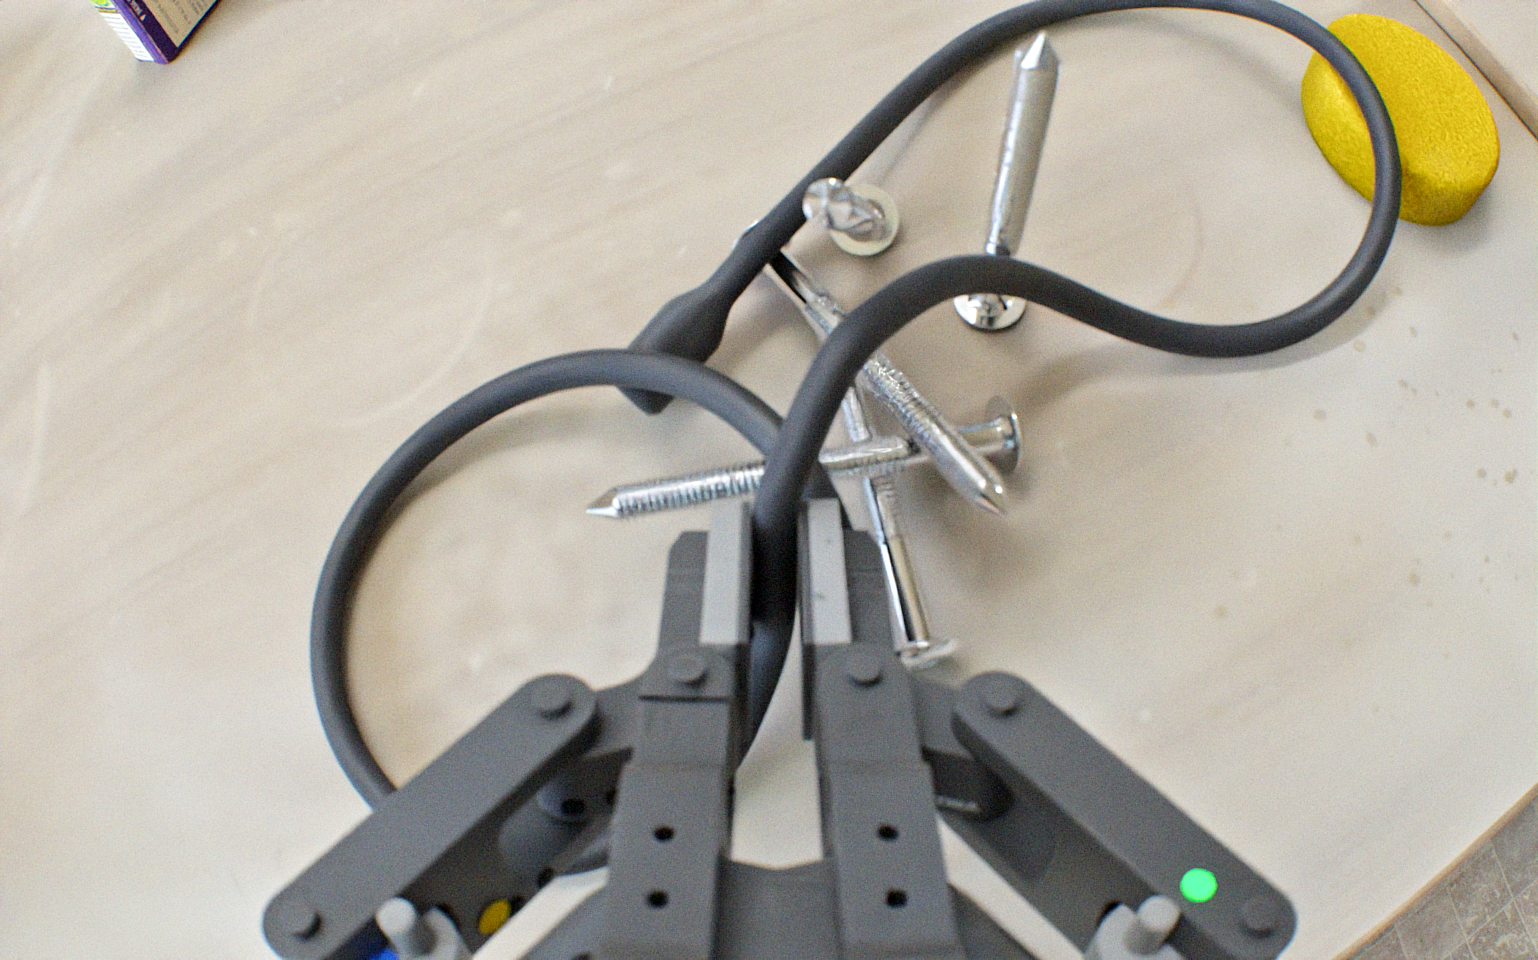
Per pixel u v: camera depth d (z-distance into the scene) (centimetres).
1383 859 17.4
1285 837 17.9
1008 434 20.0
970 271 17.8
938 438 18.9
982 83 24.6
